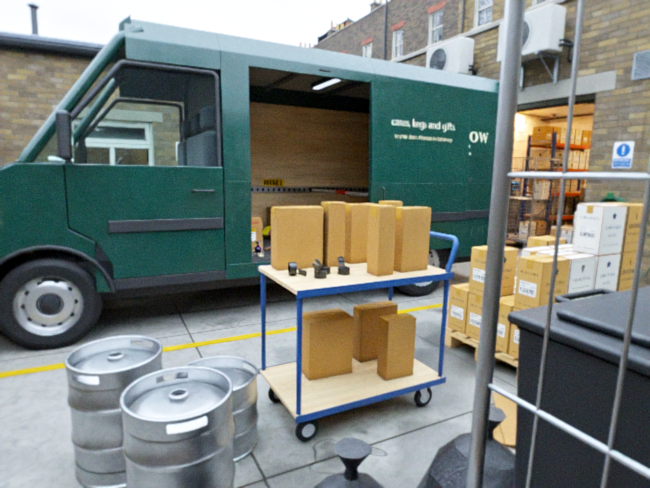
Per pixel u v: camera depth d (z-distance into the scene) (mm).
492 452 1328
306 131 5671
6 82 5669
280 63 3547
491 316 584
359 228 2422
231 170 3444
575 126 10383
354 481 1164
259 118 5344
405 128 4041
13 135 5796
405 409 2386
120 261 3160
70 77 5998
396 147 4014
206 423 1419
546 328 515
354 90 5353
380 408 2393
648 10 4565
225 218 3477
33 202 2851
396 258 2268
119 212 3106
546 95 5709
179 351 3105
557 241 497
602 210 2761
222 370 2107
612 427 450
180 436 1352
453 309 3245
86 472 1720
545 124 10916
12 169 2769
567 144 479
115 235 3118
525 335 807
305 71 3657
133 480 1408
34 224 2873
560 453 761
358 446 1174
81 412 1665
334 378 2336
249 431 1952
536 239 3527
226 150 3410
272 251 2282
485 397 604
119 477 1724
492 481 1278
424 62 7843
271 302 4329
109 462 1703
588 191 5286
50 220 2913
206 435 1402
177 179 3258
